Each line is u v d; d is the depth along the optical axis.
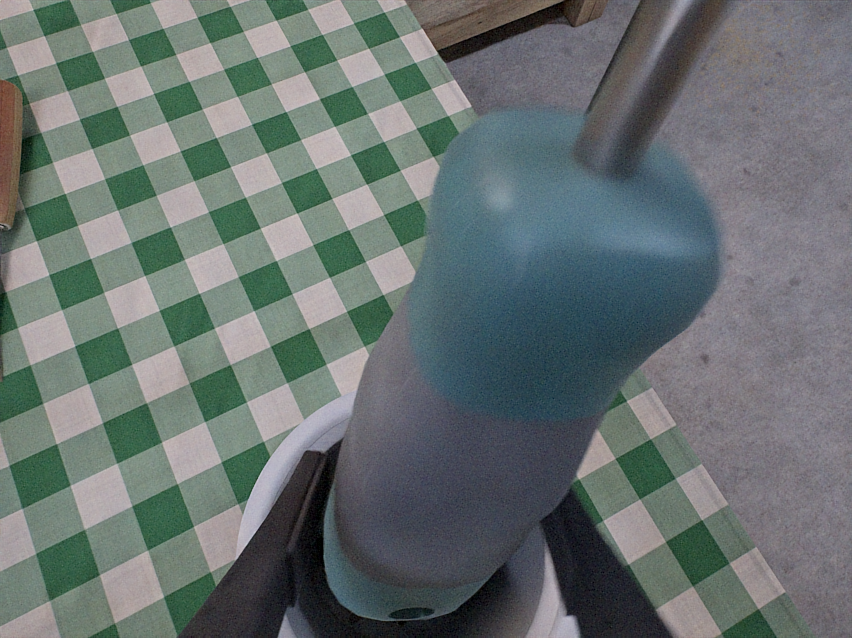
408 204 0.507
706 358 1.275
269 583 0.076
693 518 0.435
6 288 0.465
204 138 0.518
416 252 0.493
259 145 0.518
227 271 0.479
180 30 0.554
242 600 0.073
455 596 0.108
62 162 0.503
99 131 0.514
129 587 0.402
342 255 0.489
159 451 0.431
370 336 0.467
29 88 0.524
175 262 0.479
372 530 0.088
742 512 1.175
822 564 1.152
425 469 0.072
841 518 1.182
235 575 0.077
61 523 0.412
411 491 0.075
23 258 0.473
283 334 0.464
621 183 0.052
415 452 0.071
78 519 0.414
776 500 1.186
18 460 0.424
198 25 0.557
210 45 0.550
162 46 0.547
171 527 0.415
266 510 0.219
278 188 0.506
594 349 0.055
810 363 1.284
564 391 0.062
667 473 0.445
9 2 0.553
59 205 0.490
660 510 0.436
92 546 0.409
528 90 1.481
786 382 1.267
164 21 0.556
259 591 0.074
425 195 0.511
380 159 0.520
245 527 0.217
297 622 0.290
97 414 0.437
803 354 1.290
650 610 0.073
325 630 0.333
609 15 1.572
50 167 0.501
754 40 1.568
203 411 0.442
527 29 1.543
